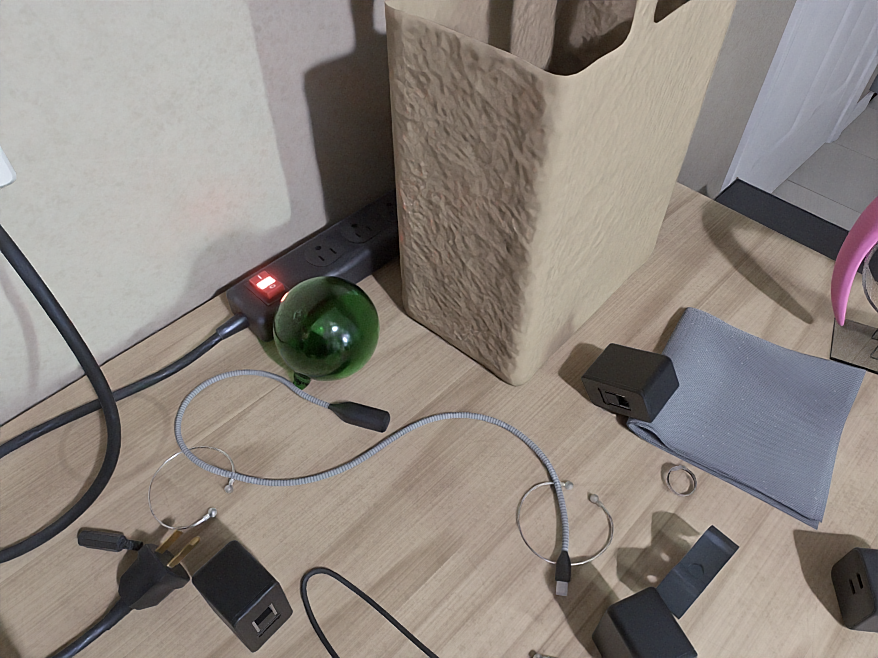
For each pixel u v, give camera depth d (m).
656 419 0.484
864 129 2.314
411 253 0.502
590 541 0.442
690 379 0.513
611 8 0.502
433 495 0.463
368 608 0.414
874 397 0.517
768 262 0.614
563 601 0.417
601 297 0.557
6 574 0.426
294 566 0.430
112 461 0.427
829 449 0.482
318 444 0.488
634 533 0.445
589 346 0.549
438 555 0.435
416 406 0.510
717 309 0.576
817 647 0.400
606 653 0.384
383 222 0.599
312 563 0.432
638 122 0.414
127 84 0.444
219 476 0.472
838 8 1.523
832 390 0.510
